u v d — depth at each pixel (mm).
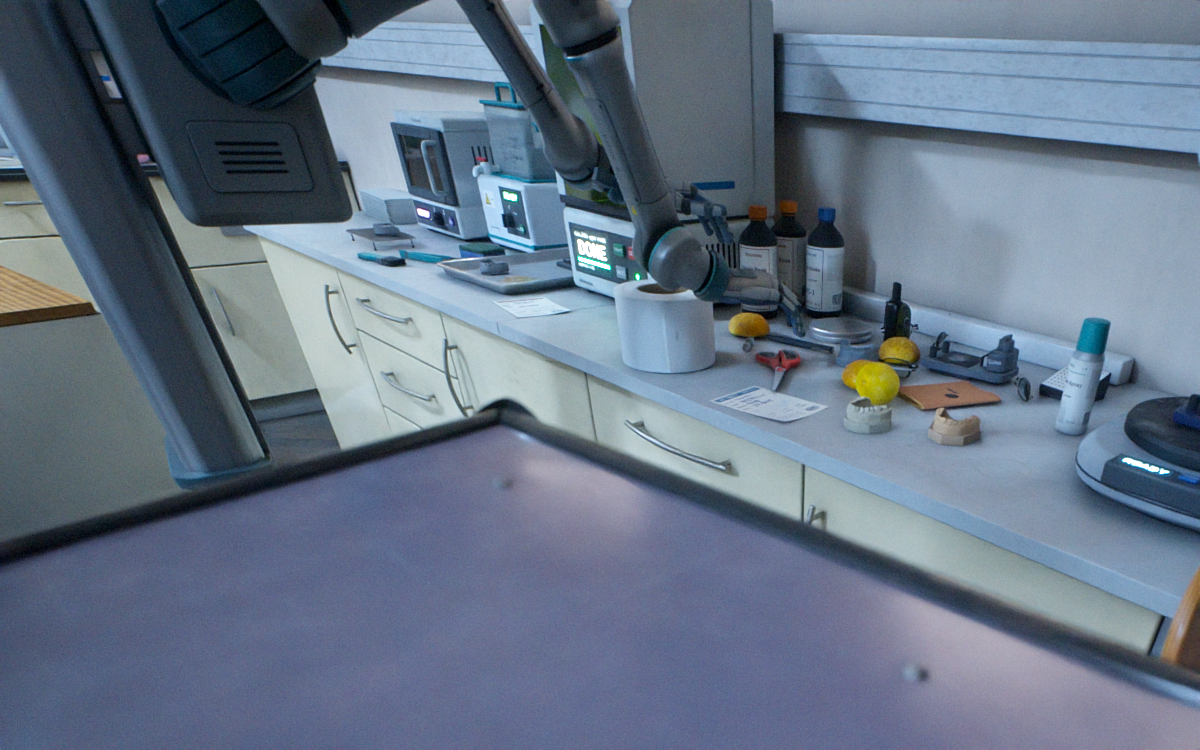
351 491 328
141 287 850
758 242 1428
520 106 1702
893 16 1306
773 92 1433
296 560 282
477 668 238
